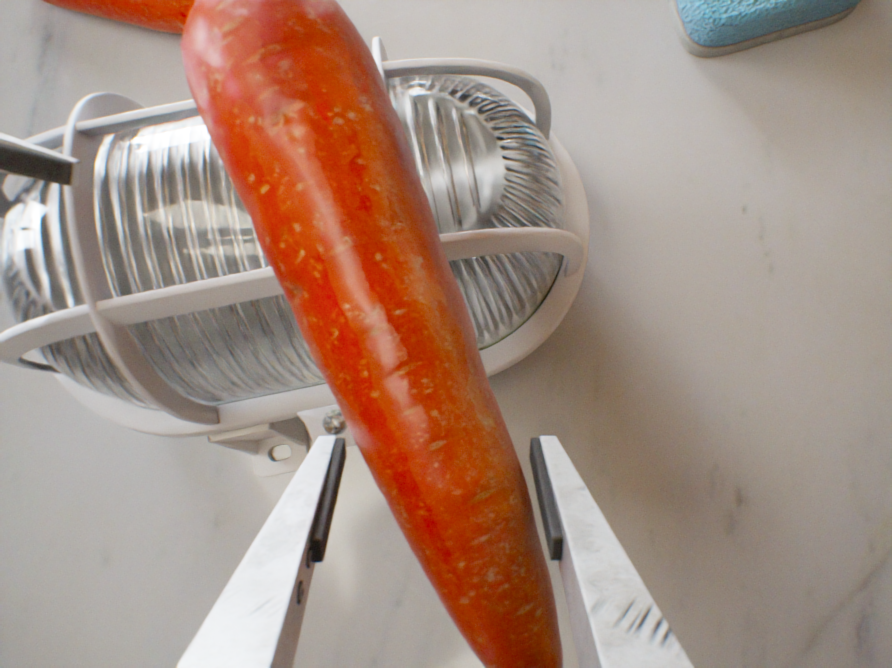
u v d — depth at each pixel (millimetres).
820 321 348
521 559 127
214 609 99
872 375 343
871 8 373
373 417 127
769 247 355
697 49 366
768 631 327
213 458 350
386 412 125
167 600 340
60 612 342
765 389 344
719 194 360
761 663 325
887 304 348
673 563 333
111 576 343
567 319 354
